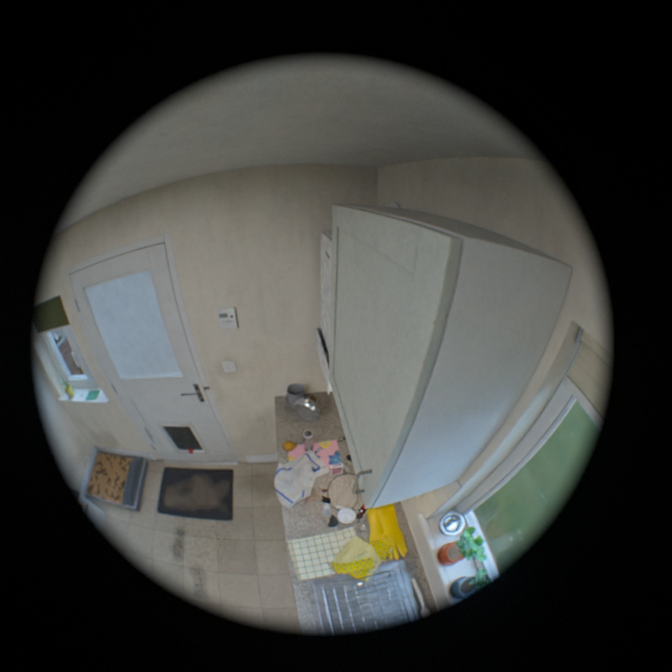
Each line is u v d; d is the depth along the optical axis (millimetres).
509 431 452
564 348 319
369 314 509
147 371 1462
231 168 884
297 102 247
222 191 971
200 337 1387
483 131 234
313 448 1380
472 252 219
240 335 1429
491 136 241
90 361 1293
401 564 764
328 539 909
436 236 232
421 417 361
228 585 1107
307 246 1211
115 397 1516
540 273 247
